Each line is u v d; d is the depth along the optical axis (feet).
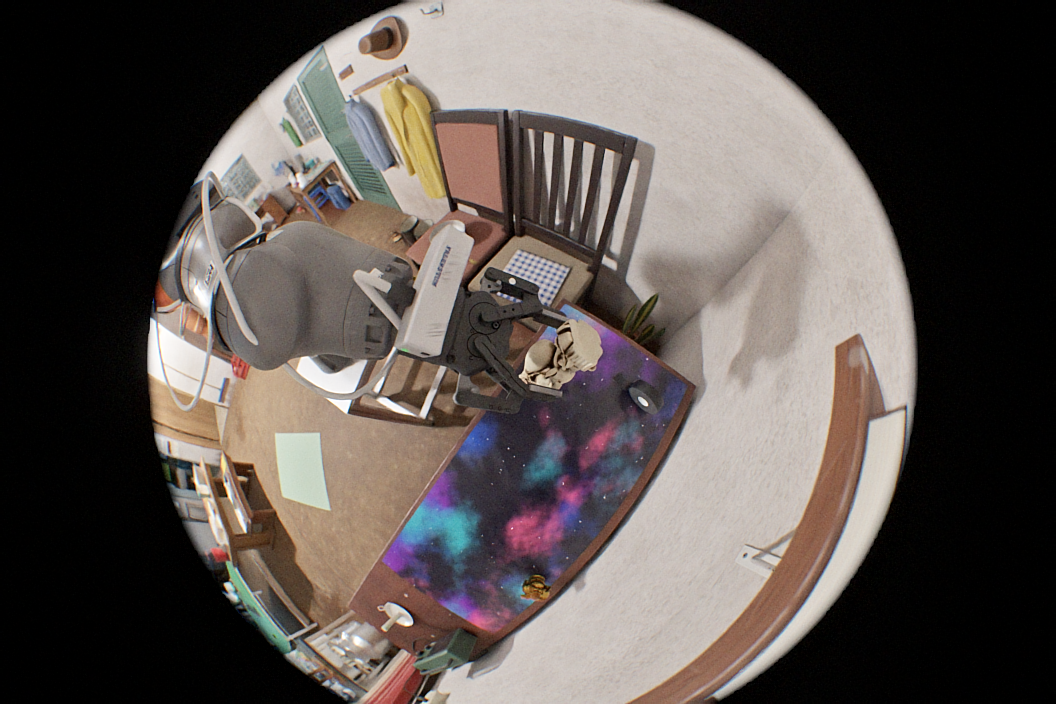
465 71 1.402
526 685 0.562
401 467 4.304
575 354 0.815
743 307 1.753
